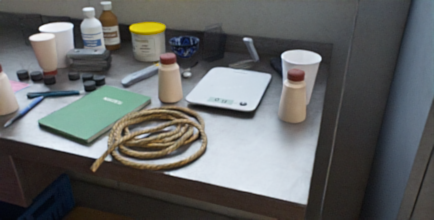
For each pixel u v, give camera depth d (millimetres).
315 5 1061
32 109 850
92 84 928
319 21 1077
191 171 648
